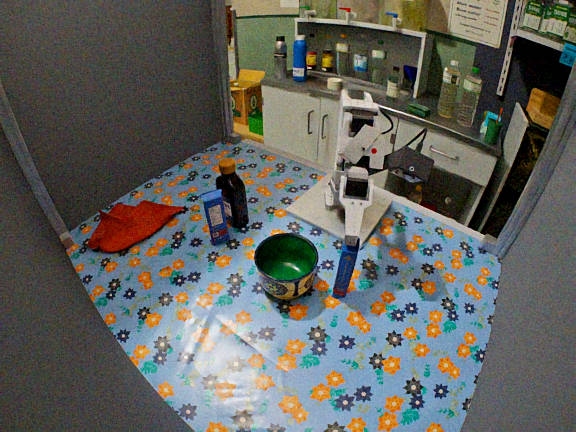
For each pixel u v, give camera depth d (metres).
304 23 1.451
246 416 0.287
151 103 0.608
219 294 0.439
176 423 0.225
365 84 1.364
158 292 0.435
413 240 0.529
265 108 1.531
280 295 0.405
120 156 0.597
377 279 0.460
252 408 0.296
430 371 0.322
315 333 0.386
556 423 0.109
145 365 0.330
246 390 0.316
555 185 0.303
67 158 0.477
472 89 0.882
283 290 0.393
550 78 0.854
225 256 0.503
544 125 0.762
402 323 0.390
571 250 0.205
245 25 1.895
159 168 0.714
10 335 0.068
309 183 0.680
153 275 0.462
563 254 0.222
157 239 0.532
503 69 0.998
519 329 0.258
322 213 0.579
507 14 0.838
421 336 0.369
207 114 0.773
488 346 0.329
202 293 0.439
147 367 0.328
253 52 2.010
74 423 0.067
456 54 1.147
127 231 0.536
